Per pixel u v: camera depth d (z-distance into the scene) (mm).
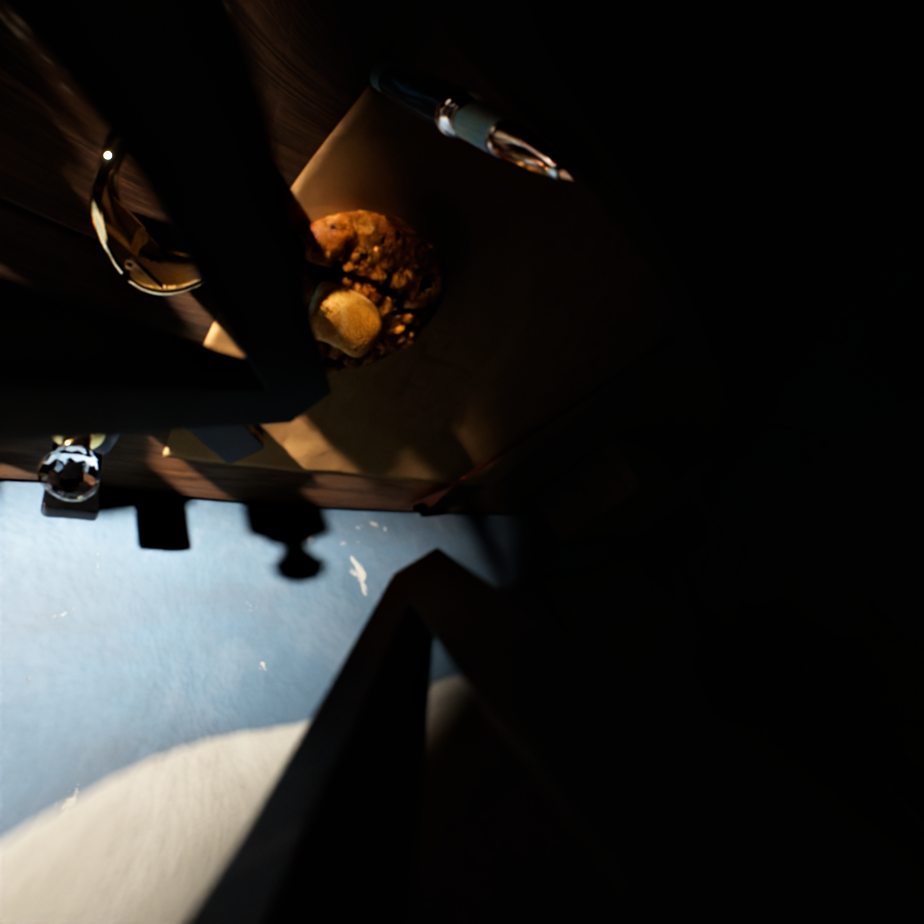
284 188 154
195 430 236
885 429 824
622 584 782
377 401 307
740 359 1119
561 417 447
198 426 56
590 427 506
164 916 156
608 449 560
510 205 207
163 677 208
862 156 920
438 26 117
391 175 169
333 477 370
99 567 217
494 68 135
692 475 954
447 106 82
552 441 490
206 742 200
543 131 169
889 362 833
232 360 57
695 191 1220
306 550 369
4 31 93
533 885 101
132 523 257
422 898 81
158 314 173
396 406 322
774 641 668
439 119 86
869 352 859
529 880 101
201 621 256
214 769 192
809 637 869
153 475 265
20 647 170
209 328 197
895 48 930
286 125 128
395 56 120
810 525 918
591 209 226
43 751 158
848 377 885
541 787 129
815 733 366
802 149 1002
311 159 147
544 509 622
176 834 167
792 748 361
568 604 598
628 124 968
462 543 537
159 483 275
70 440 127
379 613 65
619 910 117
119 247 111
